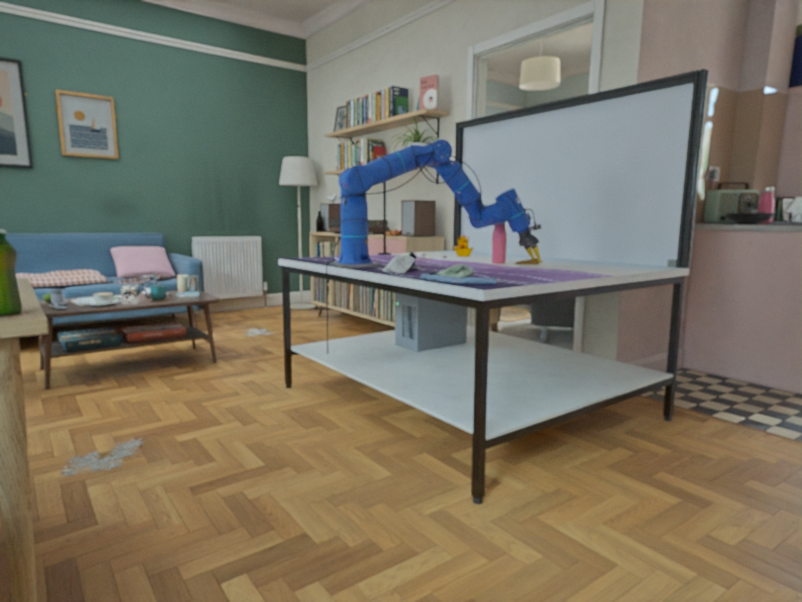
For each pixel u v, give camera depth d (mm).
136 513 1707
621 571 1442
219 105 5067
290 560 1473
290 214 5625
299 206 5395
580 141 2783
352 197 2337
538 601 1325
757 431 2396
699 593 1367
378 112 4241
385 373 2434
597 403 2109
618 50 2799
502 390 2205
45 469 2007
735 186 3435
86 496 1813
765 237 2979
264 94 5308
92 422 2452
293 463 2042
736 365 3150
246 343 3965
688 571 1448
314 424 2423
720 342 3208
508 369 2511
